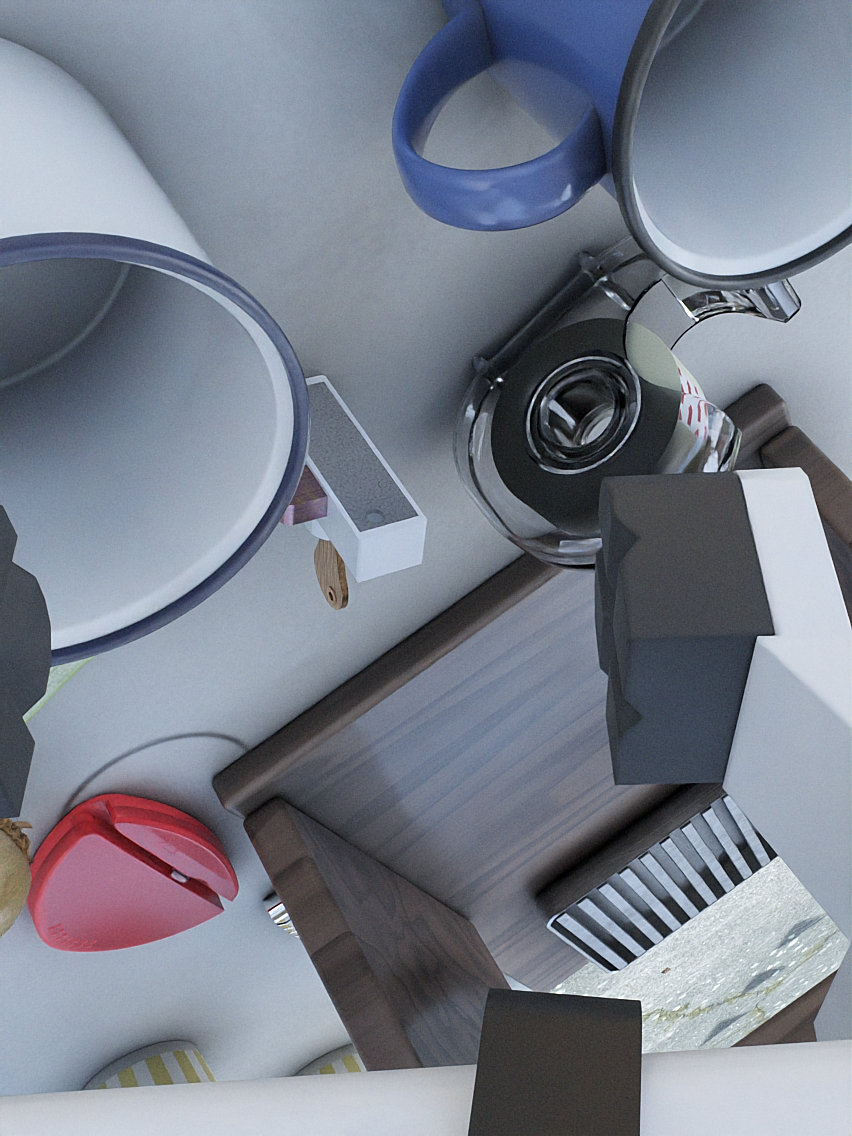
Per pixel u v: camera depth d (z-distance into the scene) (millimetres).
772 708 85
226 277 202
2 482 264
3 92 215
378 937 431
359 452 315
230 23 255
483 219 235
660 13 208
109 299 281
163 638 373
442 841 525
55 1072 523
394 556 306
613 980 3262
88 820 406
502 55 257
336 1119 55
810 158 282
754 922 3546
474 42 257
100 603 247
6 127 207
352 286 318
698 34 306
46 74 231
